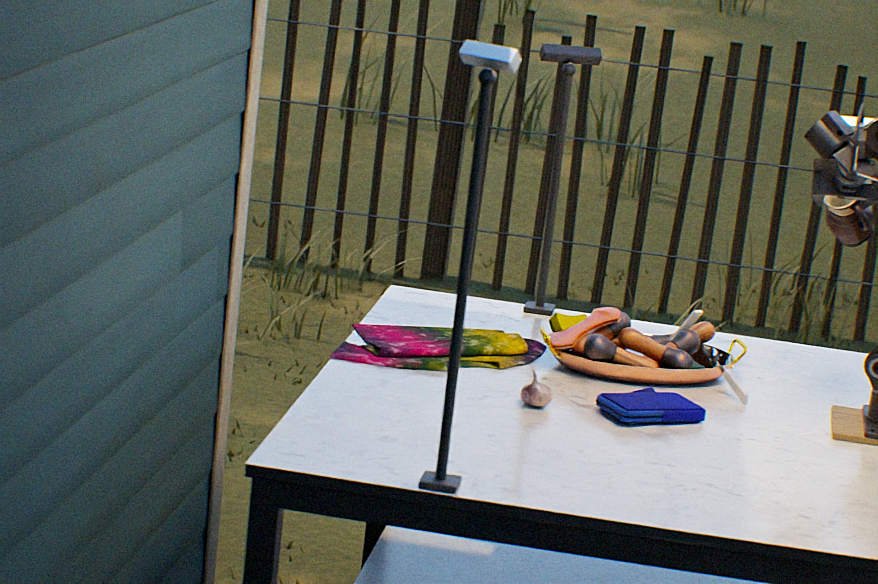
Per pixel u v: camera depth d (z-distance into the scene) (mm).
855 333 7390
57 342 3451
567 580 4613
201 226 4243
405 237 7554
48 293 3363
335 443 3688
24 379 3311
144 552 4181
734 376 4364
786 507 3614
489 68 3373
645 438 3903
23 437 3354
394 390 4021
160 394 4117
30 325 3318
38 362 3369
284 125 7529
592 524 3473
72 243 3457
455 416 3908
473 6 7403
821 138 4025
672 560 3476
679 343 4293
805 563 3444
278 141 7545
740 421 4066
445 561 4645
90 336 3615
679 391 4217
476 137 3397
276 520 3564
